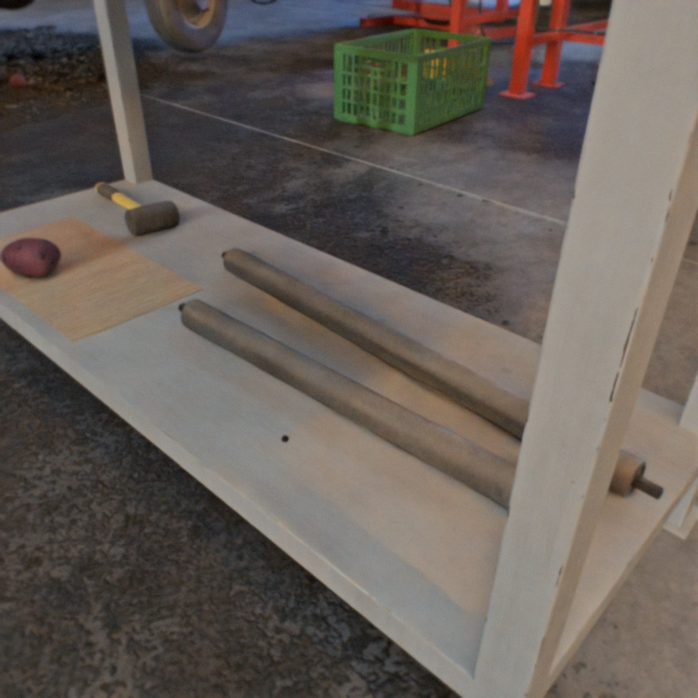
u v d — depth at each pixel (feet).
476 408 2.912
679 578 2.930
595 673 2.556
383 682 2.514
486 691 1.929
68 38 14.569
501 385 3.171
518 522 1.551
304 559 2.403
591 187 1.106
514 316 4.824
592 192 1.108
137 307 3.728
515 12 13.308
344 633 2.682
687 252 5.794
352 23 17.459
